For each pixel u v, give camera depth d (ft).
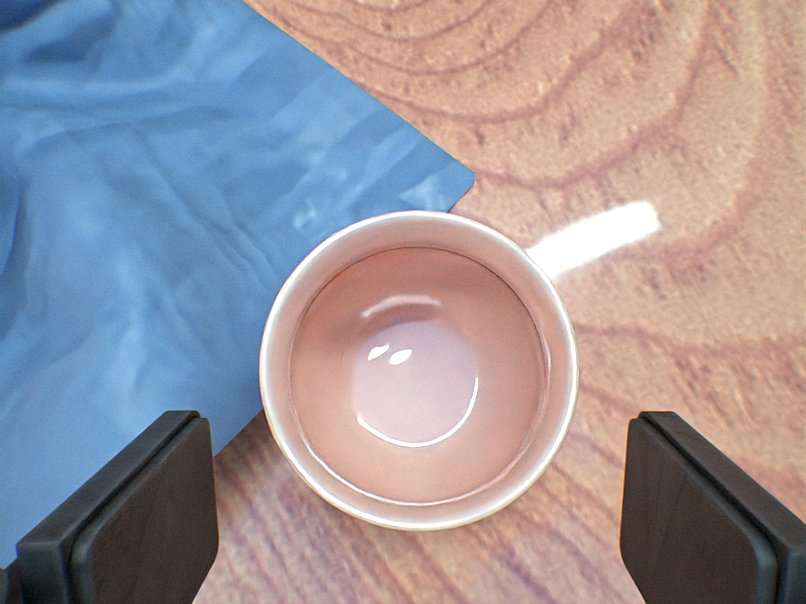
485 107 0.729
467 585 0.588
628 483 0.321
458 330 0.634
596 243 0.681
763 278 0.668
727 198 0.694
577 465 0.617
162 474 0.268
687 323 0.655
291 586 0.589
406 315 0.639
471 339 0.629
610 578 0.588
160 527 0.266
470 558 0.594
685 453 0.266
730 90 0.731
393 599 0.585
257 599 0.587
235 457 0.622
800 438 0.622
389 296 0.622
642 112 0.725
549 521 0.603
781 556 0.199
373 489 0.537
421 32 0.759
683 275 0.670
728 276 0.669
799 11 0.760
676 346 0.649
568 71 0.741
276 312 0.406
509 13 0.765
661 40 0.751
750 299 0.662
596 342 0.651
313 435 0.546
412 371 0.627
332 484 0.385
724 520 0.223
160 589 0.266
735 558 0.216
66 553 0.206
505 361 0.599
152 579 0.258
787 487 0.610
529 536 0.599
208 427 0.326
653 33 0.754
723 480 0.239
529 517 0.604
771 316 0.656
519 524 0.602
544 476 0.614
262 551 0.598
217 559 0.597
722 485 0.235
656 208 0.692
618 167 0.706
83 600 0.211
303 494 0.612
